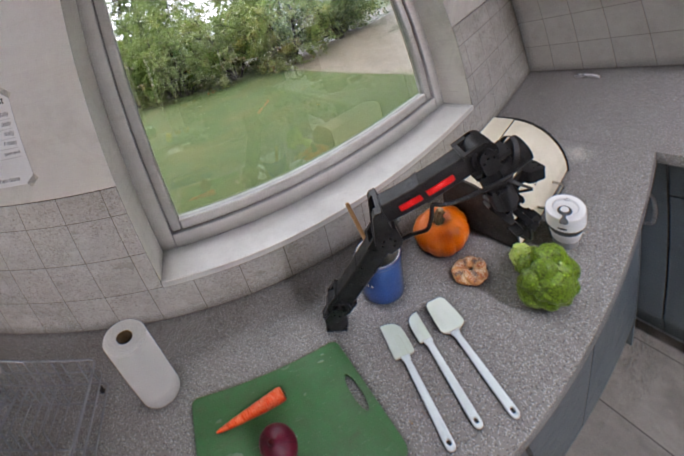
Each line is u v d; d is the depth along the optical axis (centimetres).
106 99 82.6
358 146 86.8
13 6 71.5
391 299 34.8
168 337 44.1
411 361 19.2
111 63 87.1
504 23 87.3
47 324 45.9
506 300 19.0
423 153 69.9
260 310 48.2
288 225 67.2
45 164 62.1
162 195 78.0
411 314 29.0
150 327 48.5
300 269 58.7
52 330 45.4
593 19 49.7
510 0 91.3
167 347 40.5
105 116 79.2
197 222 76.4
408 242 50.1
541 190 31.2
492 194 26.7
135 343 30.9
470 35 83.1
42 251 54.0
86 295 51.4
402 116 90.8
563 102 51.6
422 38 97.9
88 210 59.5
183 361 35.5
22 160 61.2
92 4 89.6
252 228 71.9
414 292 34.0
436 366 16.2
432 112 89.8
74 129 65.5
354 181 75.2
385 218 34.0
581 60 55.5
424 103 92.5
